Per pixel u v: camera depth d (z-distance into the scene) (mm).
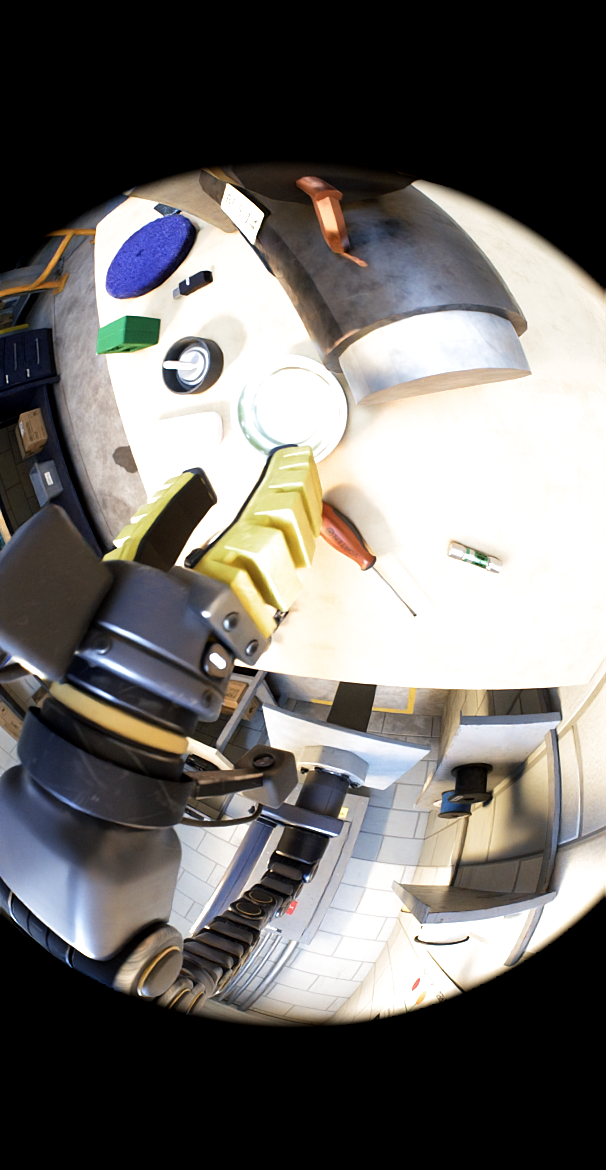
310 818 404
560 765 219
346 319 65
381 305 53
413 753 428
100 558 1983
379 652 317
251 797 109
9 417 1187
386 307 52
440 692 1708
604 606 157
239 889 314
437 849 737
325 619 318
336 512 221
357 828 1217
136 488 1633
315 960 452
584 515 134
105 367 1095
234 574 58
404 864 995
